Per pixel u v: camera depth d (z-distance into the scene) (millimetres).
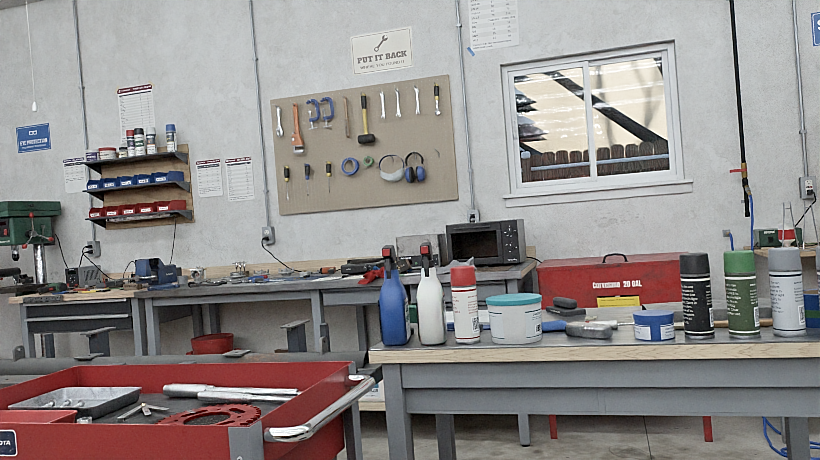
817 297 1530
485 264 3583
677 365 1514
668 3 3698
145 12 4679
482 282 3305
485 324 1917
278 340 4458
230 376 1468
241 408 1305
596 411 1586
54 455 1080
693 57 3670
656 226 3751
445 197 4073
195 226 4615
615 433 3392
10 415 1340
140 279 3746
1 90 5069
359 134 4222
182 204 4570
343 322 4318
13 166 5058
